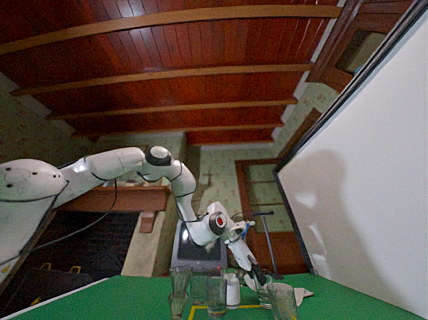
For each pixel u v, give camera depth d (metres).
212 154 2.283
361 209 0.404
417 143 0.267
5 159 1.236
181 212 0.498
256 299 0.415
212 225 0.414
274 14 0.834
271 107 1.716
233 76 1.361
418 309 0.248
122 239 1.428
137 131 1.883
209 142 2.195
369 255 0.369
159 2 0.872
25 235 0.213
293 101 1.460
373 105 0.362
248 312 0.346
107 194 1.253
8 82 1.254
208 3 0.884
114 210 1.189
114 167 0.379
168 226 1.259
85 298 0.398
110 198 1.262
